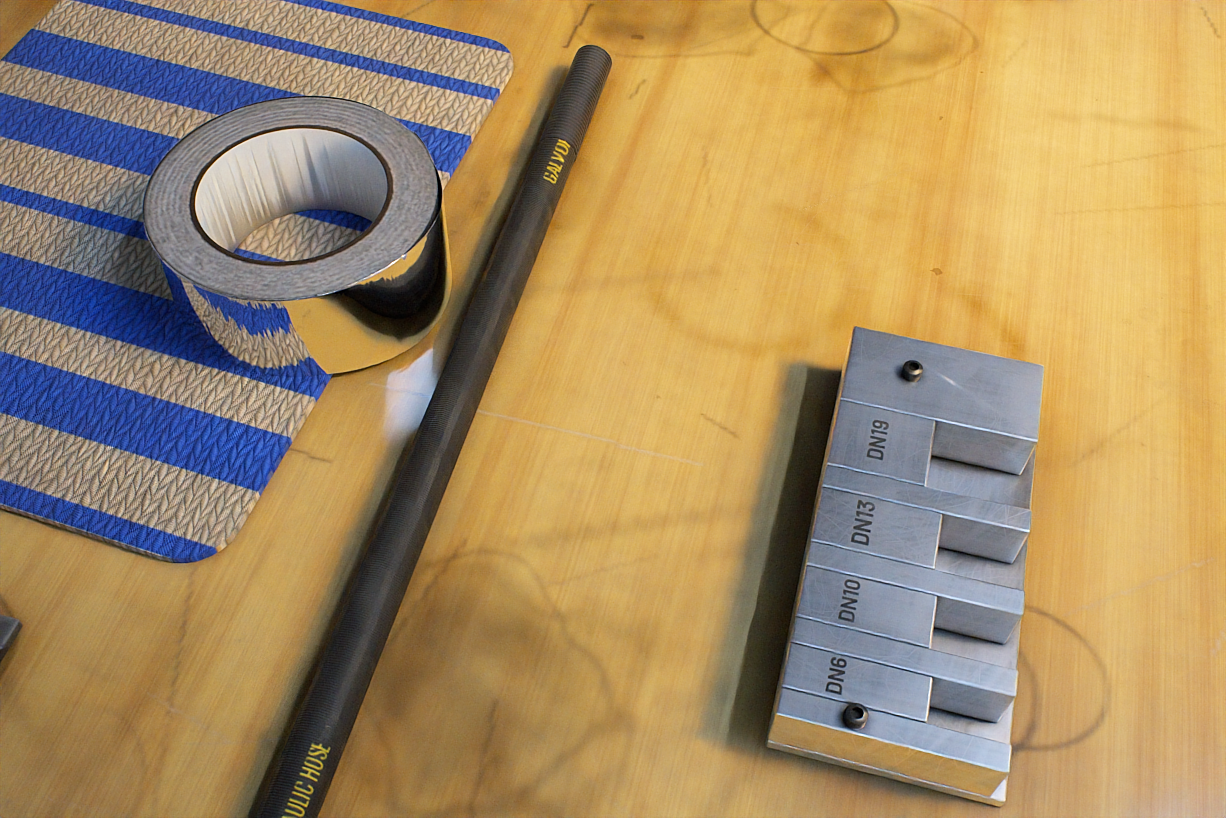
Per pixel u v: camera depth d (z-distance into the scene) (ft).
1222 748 1.412
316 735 1.342
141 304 1.752
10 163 1.913
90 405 1.650
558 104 1.947
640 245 1.851
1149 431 1.667
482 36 2.129
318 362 1.659
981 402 1.568
